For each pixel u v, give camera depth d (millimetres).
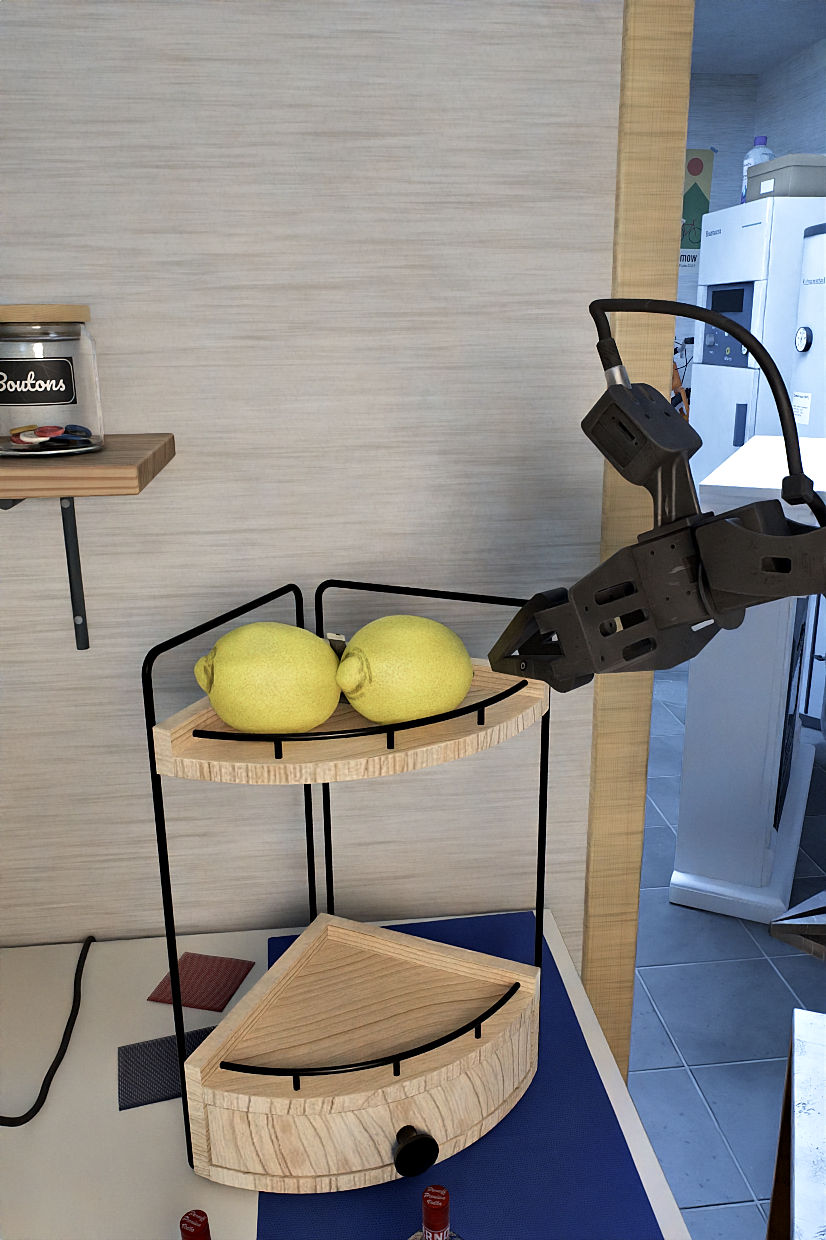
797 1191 855
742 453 2586
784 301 3567
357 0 812
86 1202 704
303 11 810
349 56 823
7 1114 783
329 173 846
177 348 873
